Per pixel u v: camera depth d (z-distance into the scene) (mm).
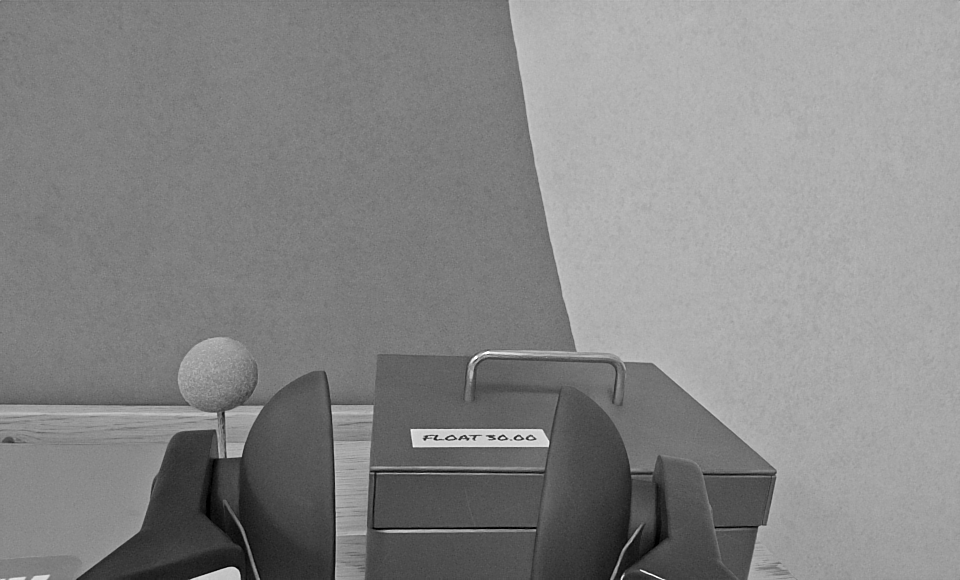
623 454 102
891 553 668
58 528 349
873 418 622
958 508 668
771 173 544
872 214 570
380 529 306
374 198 494
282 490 89
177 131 460
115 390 495
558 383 418
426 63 477
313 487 88
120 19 437
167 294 485
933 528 669
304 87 467
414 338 525
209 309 492
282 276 496
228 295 492
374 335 519
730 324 571
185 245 479
